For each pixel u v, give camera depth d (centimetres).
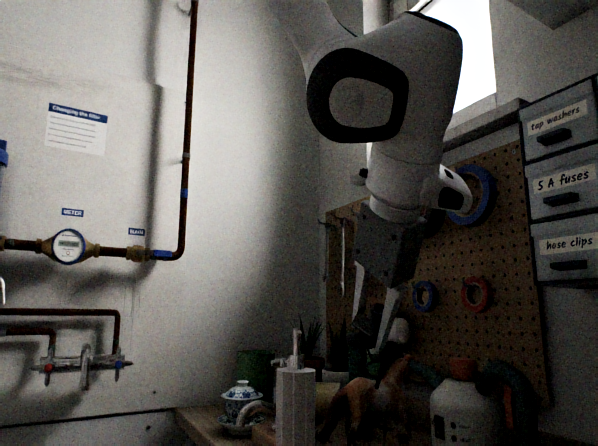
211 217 129.7
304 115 154.5
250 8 149.3
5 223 100.5
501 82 99.6
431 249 99.2
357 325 58.0
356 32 140.1
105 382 106.3
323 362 123.9
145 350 112.3
